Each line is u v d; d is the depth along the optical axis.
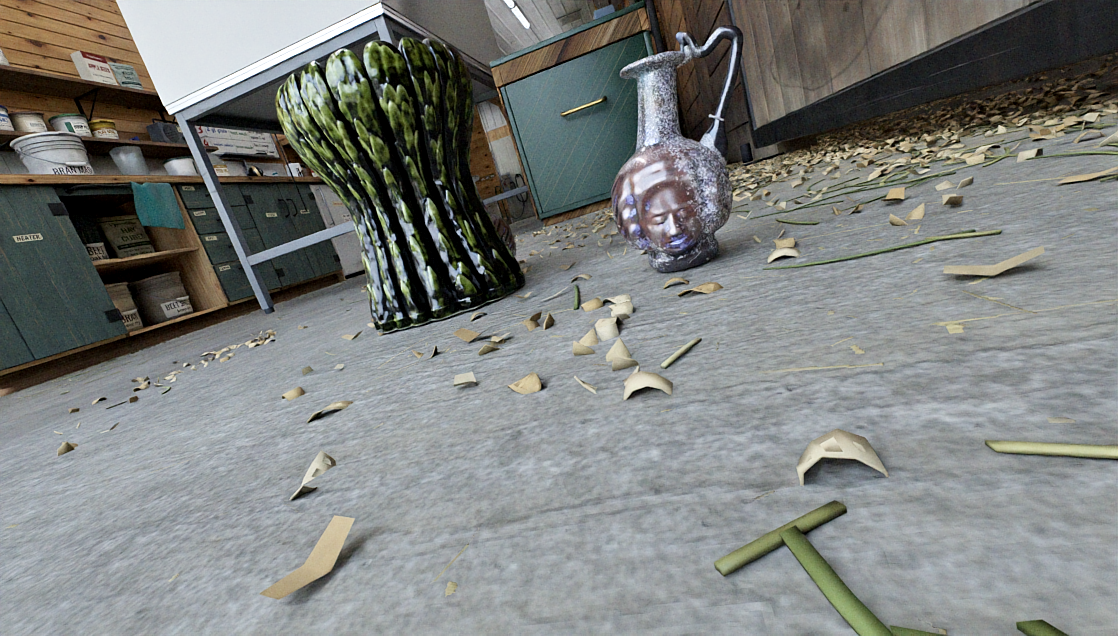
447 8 2.061
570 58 1.608
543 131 1.691
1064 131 0.348
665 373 0.148
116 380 0.871
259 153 4.603
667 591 0.071
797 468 0.086
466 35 2.220
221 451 0.215
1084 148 0.274
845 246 0.227
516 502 0.105
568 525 0.092
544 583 0.080
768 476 0.088
